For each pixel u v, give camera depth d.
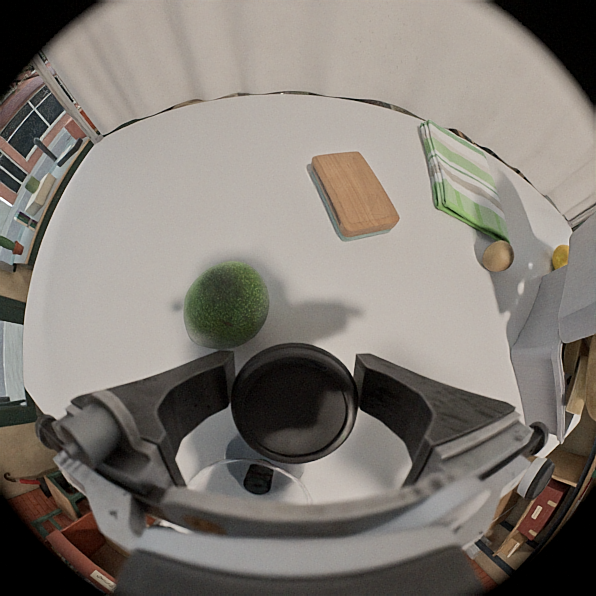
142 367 0.189
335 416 0.085
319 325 0.199
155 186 0.242
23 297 0.641
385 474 0.161
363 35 0.137
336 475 0.164
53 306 0.205
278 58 0.213
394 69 0.202
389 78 0.228
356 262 0.211
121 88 0.195
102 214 0.238
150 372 0.188
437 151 0.229
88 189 0.259
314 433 0.084
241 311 0.127
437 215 0.226
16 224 1.414
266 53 0.197
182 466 0.164
